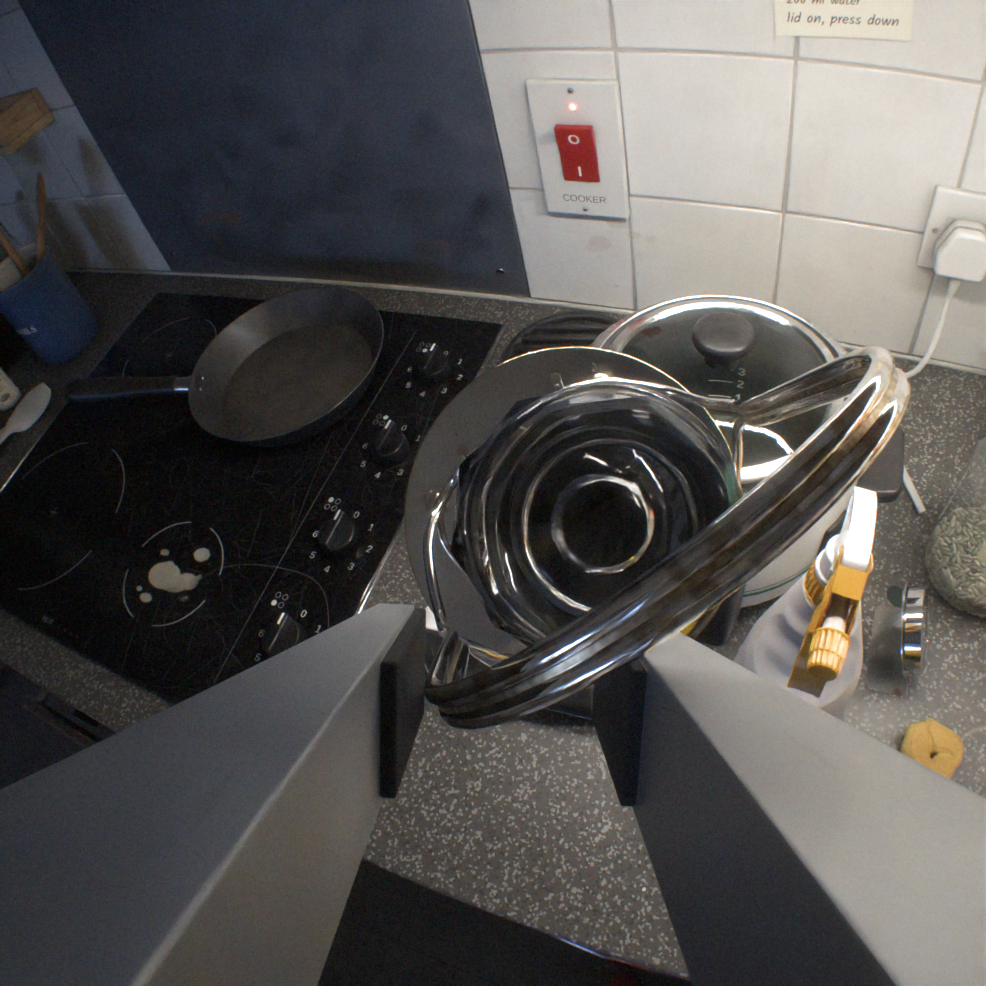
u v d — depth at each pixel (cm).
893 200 55.1
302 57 64.7
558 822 49.4
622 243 71.3
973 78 43.6
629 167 63.5
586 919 45.0
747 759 5.2
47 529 76.1
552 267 77.5
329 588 64.3
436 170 71.7
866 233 58.9
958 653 50.0
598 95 57.4
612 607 8.1
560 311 80.8
